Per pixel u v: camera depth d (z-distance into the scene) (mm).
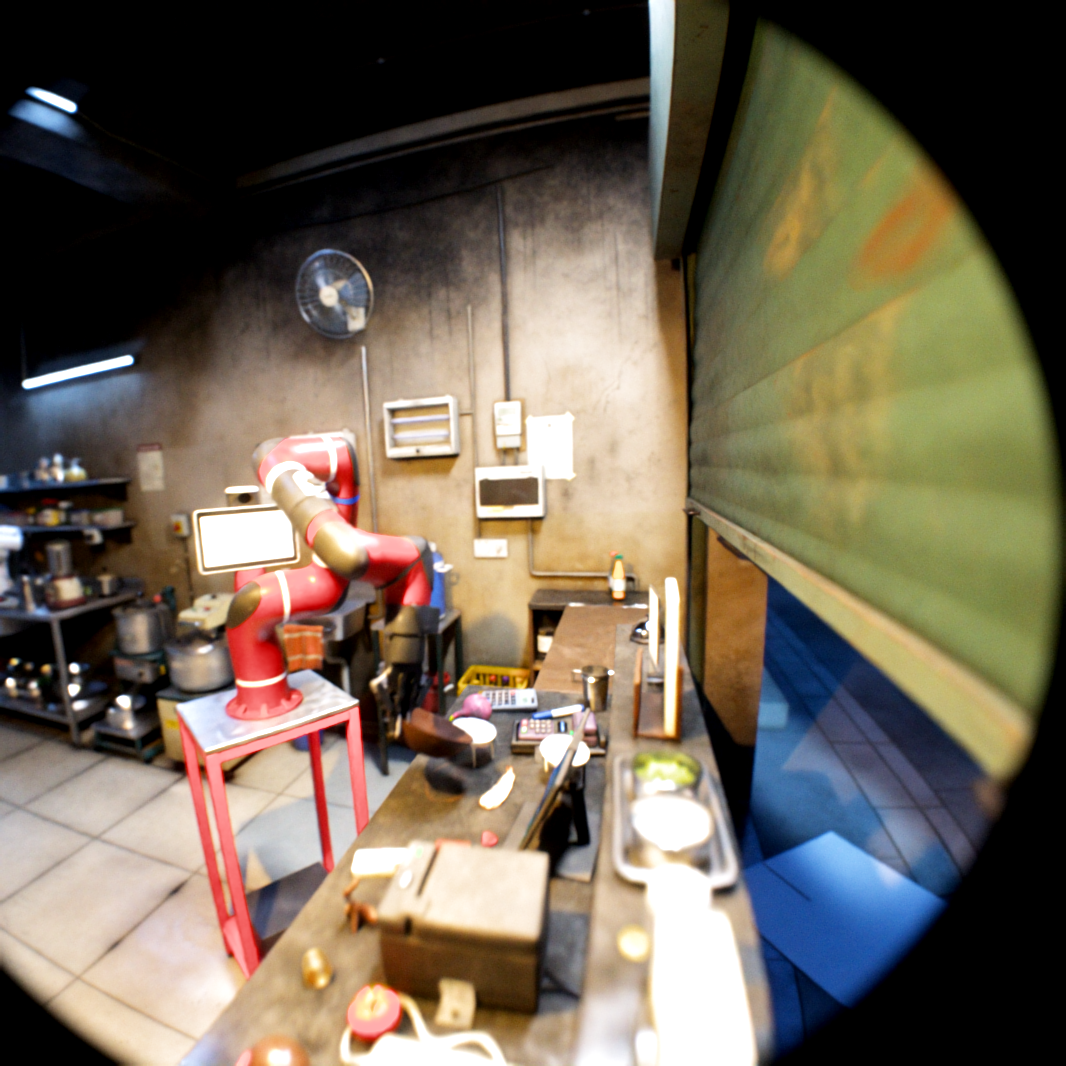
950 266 342
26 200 2862
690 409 2127
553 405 2535
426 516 2817
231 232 2936
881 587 494
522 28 1970
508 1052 510
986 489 327
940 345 367
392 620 941
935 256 366
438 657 2518
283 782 2673
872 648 469
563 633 1962
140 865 2034
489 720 1314
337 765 2825
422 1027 543
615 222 2326
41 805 2416
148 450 3341
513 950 546
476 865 654
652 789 614
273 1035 533
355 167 2657
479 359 2611
